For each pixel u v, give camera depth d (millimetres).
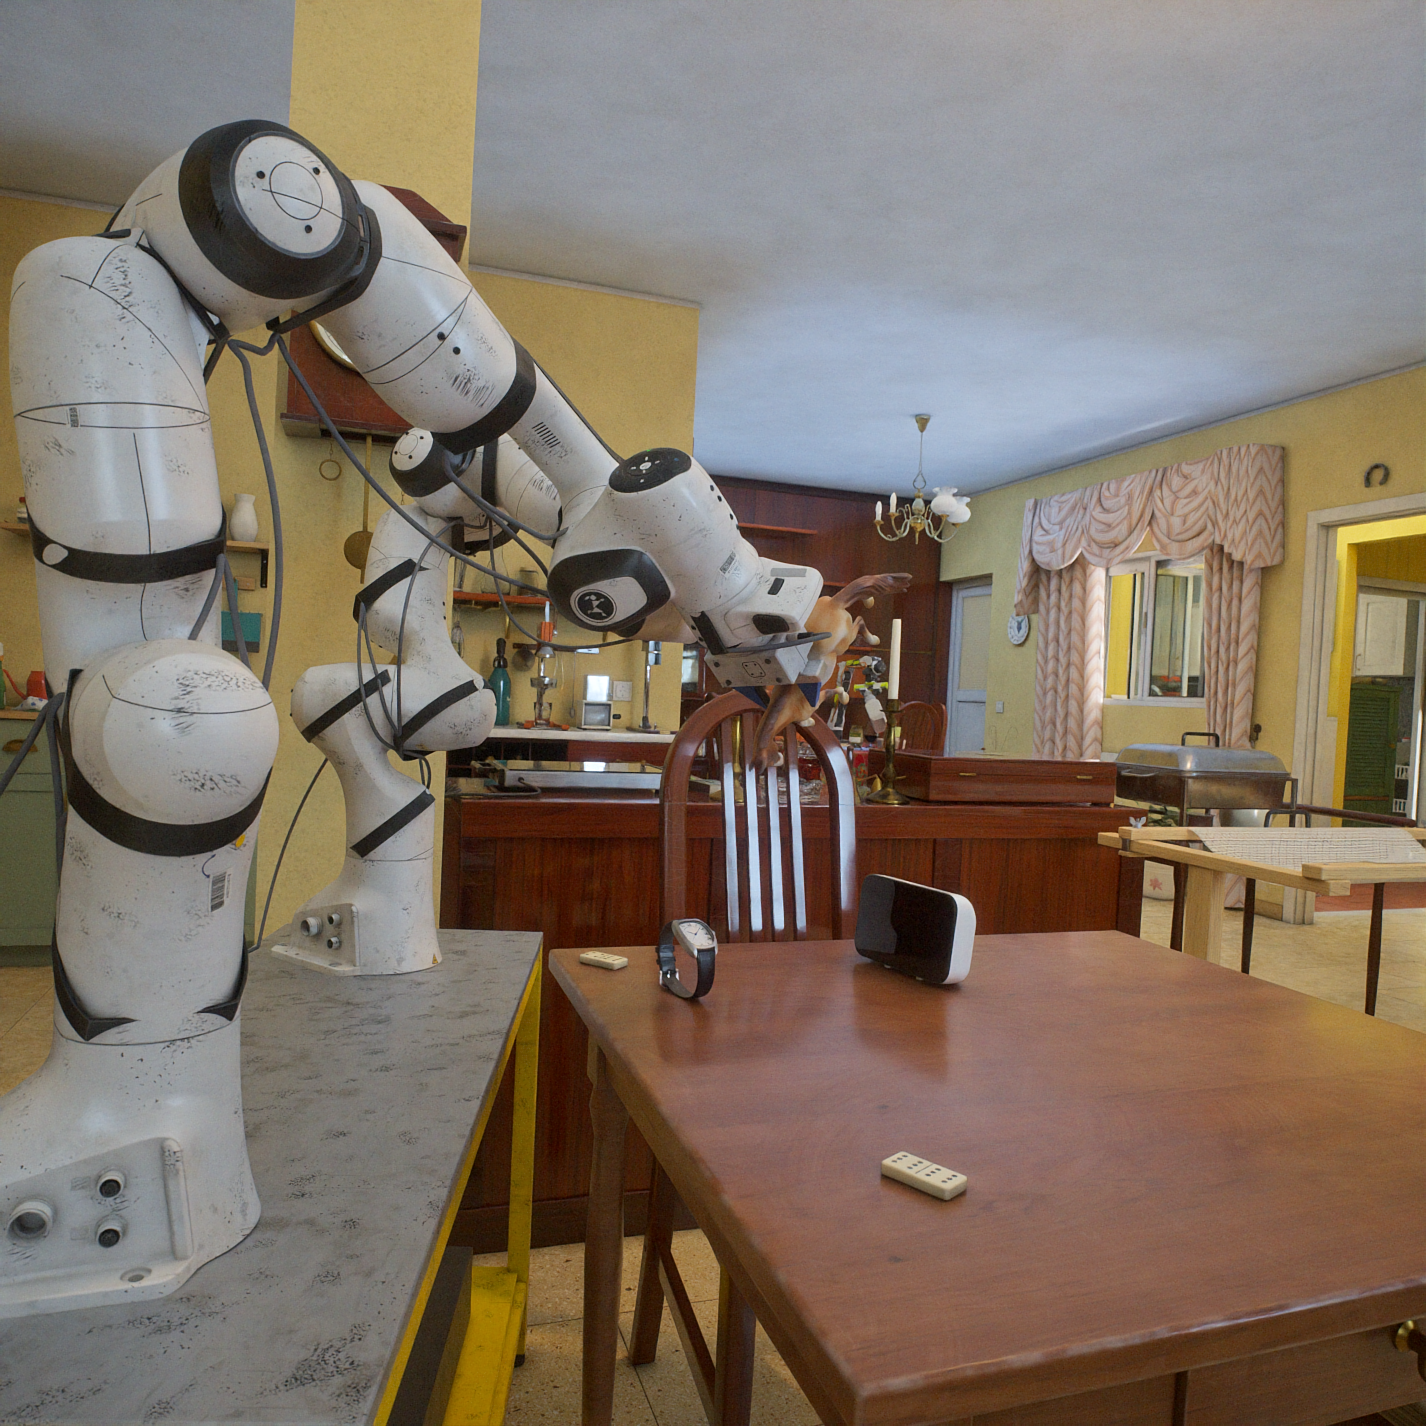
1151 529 6058
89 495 608
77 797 601
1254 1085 821
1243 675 5532
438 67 1782
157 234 644
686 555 889
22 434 614
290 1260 657
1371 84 2699
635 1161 1971
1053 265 3949
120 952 627
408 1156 811
